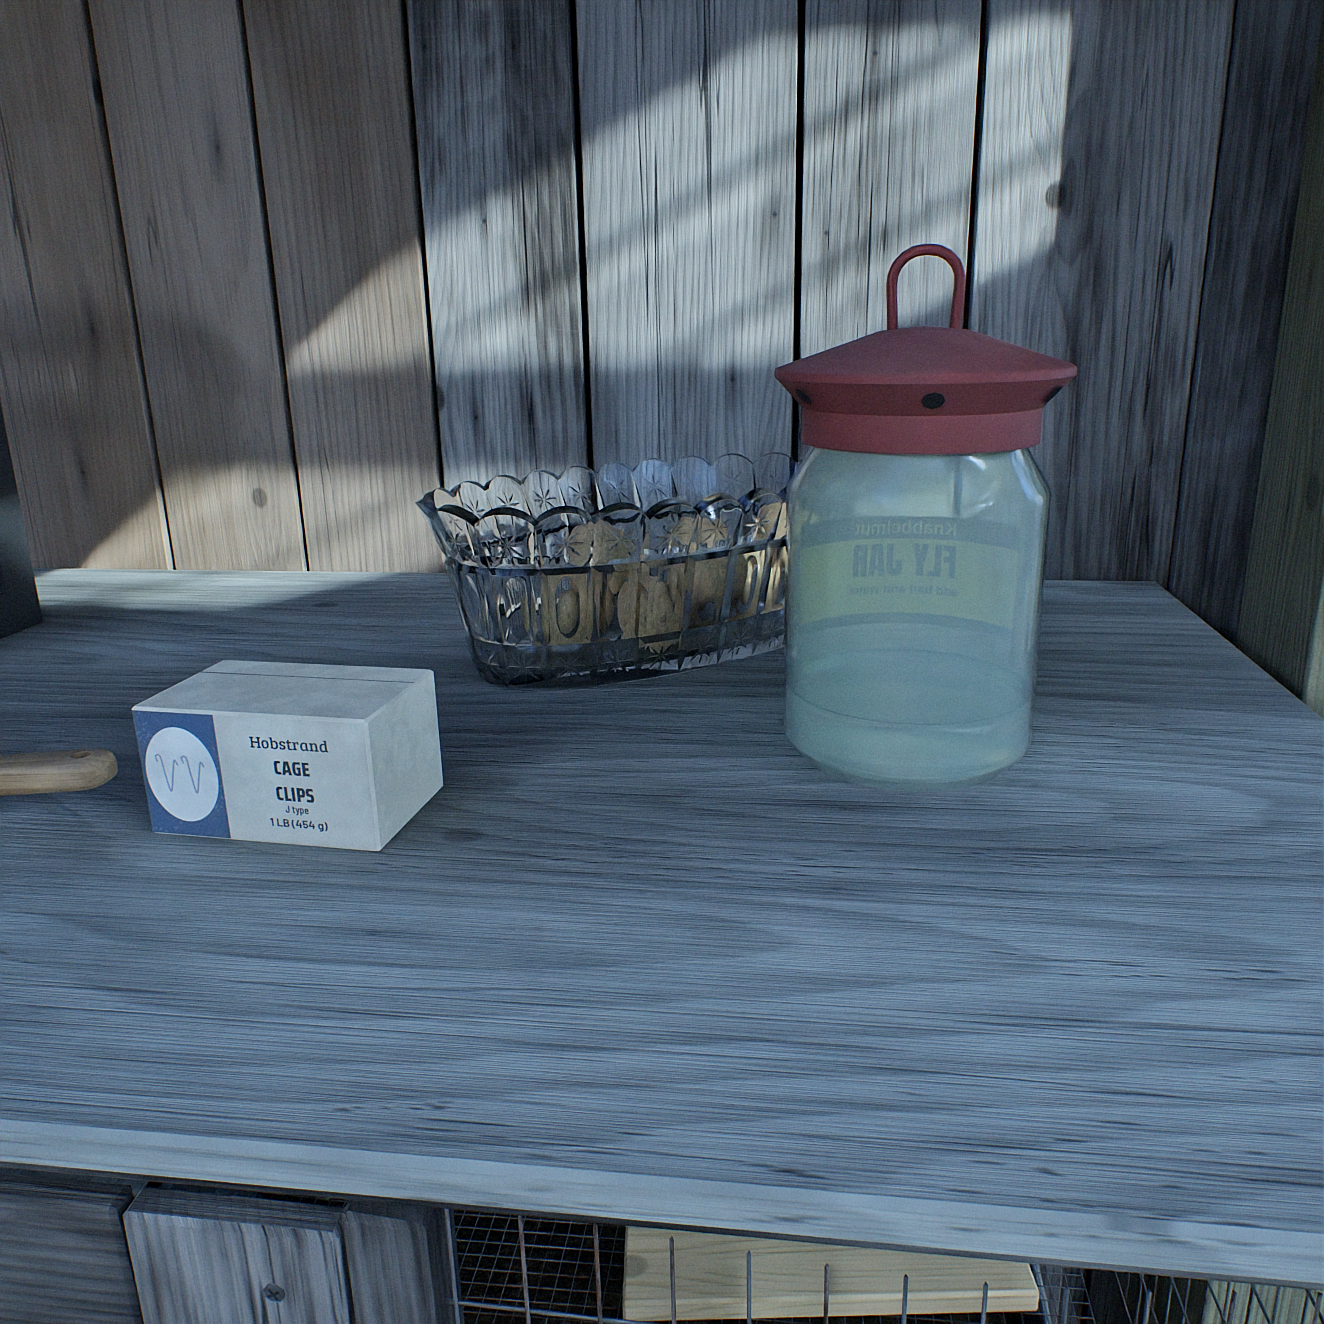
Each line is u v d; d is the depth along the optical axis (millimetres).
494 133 921
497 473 1007
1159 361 903
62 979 384
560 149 918
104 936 411
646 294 944
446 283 963
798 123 919
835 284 920
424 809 511
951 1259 820
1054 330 907
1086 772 537
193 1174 310
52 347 1030
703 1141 303
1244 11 824
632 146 910
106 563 1089
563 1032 350
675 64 888
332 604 886
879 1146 299
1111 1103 314
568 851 468
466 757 571
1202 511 933
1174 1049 336
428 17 902
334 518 1041
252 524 1055
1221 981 369
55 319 1022
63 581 986
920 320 920
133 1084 330
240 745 469
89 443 1054
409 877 449
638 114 903
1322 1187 282
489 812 507
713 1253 830
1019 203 883
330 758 461
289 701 478
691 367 956
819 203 904
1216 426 912
